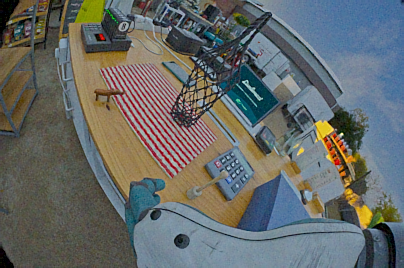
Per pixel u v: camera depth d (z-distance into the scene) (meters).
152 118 0.313
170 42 0.631
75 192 0.563
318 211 0.650
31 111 0.466
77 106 0.320
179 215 0.051
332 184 1.549
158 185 0.130
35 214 0.279
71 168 0.612
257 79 0.570
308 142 2.730
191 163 0.318
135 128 0.271
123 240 0.606
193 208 0.059
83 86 0.230
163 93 0.386
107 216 0.631
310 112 4.591
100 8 0.641
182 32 0.588
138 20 0.508
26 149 0.375
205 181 0.313
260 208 0.285
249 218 0.279
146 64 0.415
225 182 0.325
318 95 4.196
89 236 0.482
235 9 6.880
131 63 0.378
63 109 0.714
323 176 0.615
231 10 7.004
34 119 0.481
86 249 0.420
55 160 0.542
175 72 0.483
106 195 0.700
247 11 6.597
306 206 0.572
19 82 0.268
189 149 0.332
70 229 0.420
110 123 0.242
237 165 0.387
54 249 0.265
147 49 0.483
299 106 4.766
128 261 0.538
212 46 2.978
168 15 4.495
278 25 6.571
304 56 6.593
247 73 0.576
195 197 0.259
